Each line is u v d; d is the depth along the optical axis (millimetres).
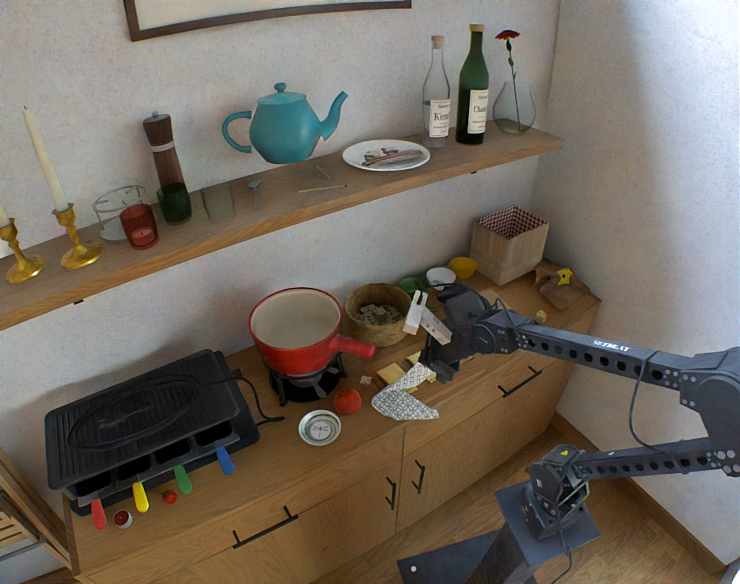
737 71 775
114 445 794
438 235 1386
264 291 1142
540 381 1348
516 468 1700
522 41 1130
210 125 837
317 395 1043
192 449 888
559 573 1330
